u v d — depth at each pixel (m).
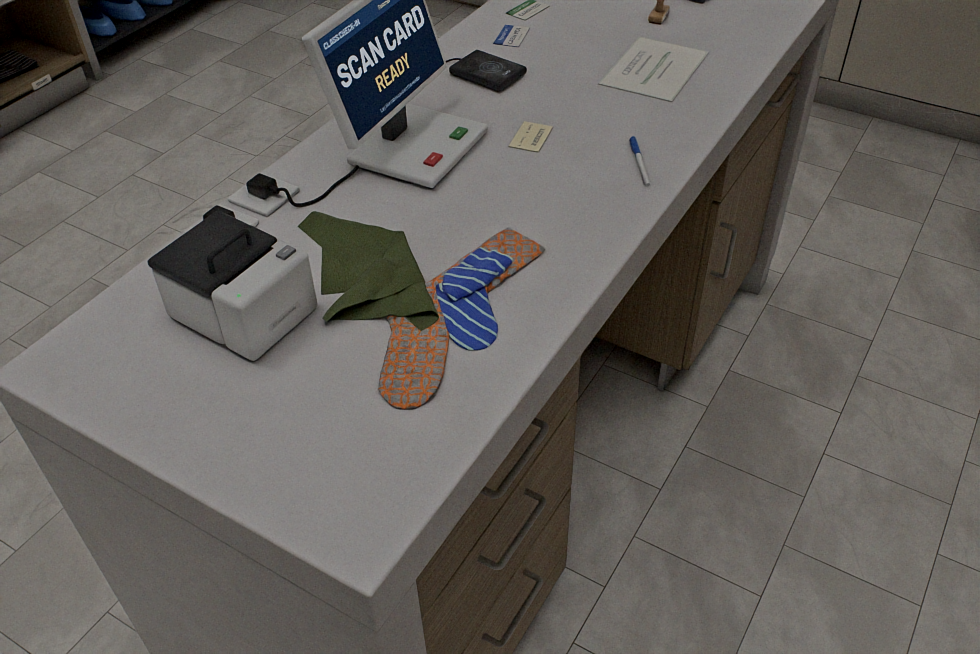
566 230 1.440
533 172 1.554
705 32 1.897
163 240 2.921
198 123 3.414
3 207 3.065
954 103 3.167
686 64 1.799
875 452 2.264
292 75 3.655
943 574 2.022
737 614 1.965
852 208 2.964
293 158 1.599
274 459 1.130
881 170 3.110
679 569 2.045
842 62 3.284
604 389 2.431
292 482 1.105
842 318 2.603
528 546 1.591
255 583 1.172
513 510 1.442
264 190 1.485
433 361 1.233
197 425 1.172
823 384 2.427
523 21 1.949
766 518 2.135
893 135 3.260
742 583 2.017
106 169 3.212
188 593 1.369
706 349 2.528
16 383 1.231
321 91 3.561
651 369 2.479
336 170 1.570
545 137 1.625
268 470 1.119
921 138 3.242
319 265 1.392
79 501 1.374
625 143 1.610
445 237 1.434
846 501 2.164
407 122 1.637
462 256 1.400
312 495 1.091
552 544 1.732
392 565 1.022
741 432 2.318
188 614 1.445
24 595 2.033
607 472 2.238
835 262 2.776
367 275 1.336
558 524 1.718
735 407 2.377
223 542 1.142
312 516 1.070
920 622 1.943
